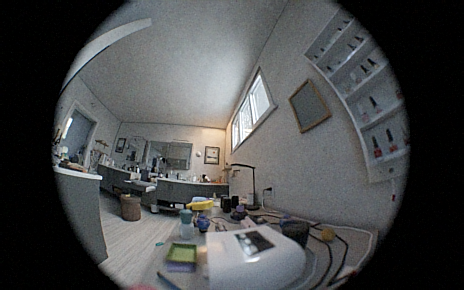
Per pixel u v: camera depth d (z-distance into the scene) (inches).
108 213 23.95
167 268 3.35
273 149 29.17
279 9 11.96
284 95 24.25
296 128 20.35
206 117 99.63
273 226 14.03
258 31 25.63
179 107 81.35
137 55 25.79
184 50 34.13
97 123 42.24
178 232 10.91
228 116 98.64
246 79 56.61
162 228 41.34
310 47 9.46
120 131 82.02
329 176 11.19
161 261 3.95
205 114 94.62
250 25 23.04
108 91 36.63
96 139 43.53
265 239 6.39
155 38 21.60
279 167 25.45
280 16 14.97
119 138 78.54
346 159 8.51
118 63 22.54
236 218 18.56
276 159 27.22
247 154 49.55
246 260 3.90
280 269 2.78
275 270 2.78
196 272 3.96
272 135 30.22
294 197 18.16
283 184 22.74
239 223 16.86
